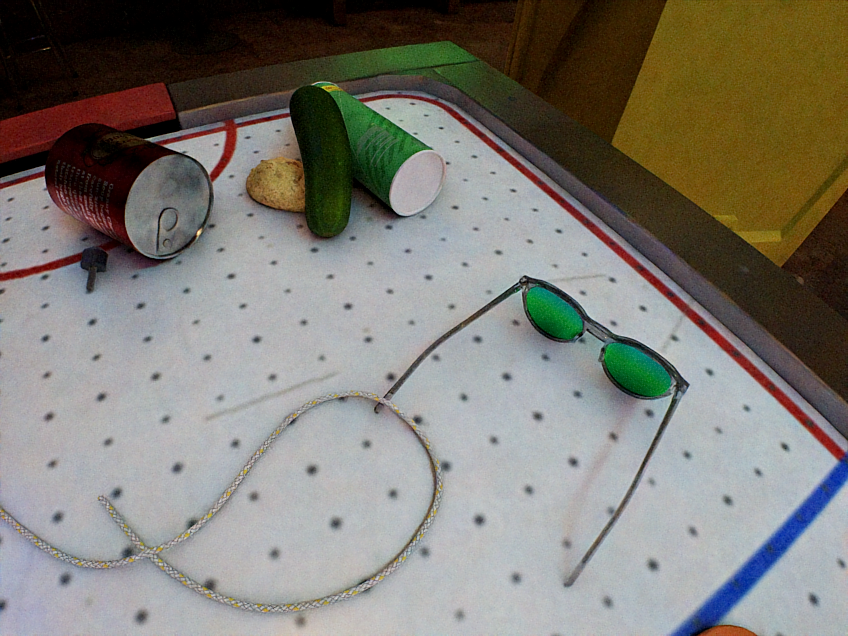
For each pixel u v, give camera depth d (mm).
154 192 335
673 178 957
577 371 331
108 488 252
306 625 217
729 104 826
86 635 202
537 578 239
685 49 729
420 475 274
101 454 265
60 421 276
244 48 2711
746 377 337
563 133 523
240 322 339
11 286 346
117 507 246
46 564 221
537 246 419
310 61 617
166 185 342
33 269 360
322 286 369
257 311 347
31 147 443
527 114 549
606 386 324
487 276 389
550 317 339
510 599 232
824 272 1672
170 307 344
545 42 1014
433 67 631
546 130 525
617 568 244
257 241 399
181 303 347
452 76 610
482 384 319
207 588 224
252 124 534
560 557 247
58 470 255
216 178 458
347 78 584
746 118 856
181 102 520
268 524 248
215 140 506
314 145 385
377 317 352
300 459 275
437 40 2977
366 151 408
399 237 414
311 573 234
